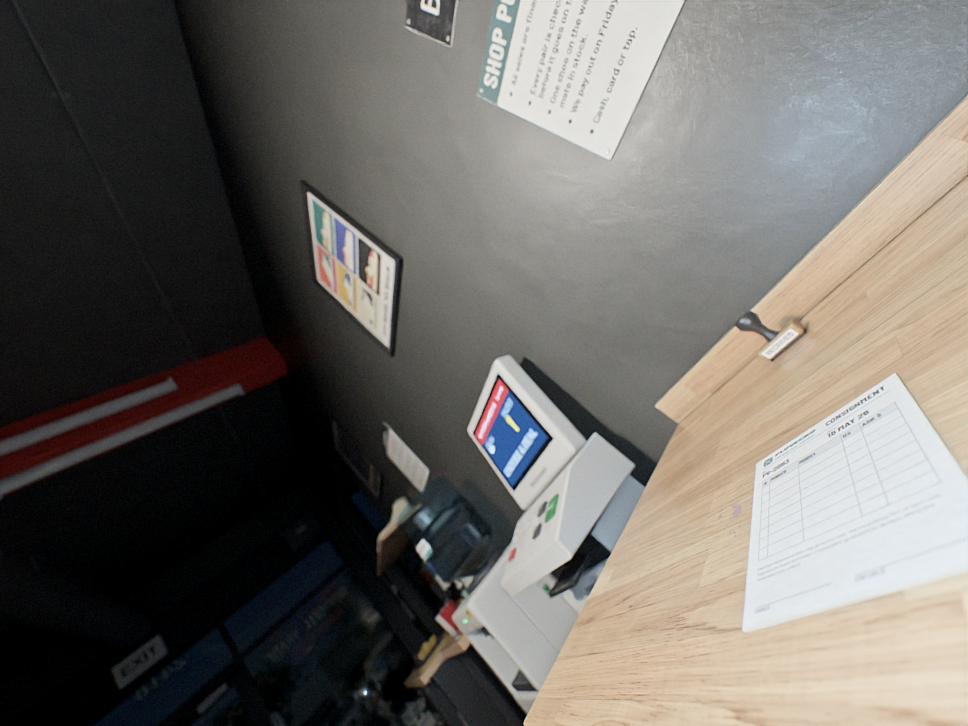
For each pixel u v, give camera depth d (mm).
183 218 1999
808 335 460
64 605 2276
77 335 1972
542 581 1205
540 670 1034
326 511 4674
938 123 399
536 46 647
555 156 714
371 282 1396
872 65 421
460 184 903
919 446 188
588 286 788
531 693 1078
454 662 1640
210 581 3717
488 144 802
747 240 568
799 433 305
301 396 2971
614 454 825
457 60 765
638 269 700
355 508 4803
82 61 1428
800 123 478
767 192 528
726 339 621
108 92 1525
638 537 463
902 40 401
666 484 522
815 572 187
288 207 1612
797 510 234
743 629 201
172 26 1542
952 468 164
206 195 2011
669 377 754
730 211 567
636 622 312
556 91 657
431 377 1414
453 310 1140
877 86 425
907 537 159
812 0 429
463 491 1670
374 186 1137
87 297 1901
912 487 175
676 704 207
